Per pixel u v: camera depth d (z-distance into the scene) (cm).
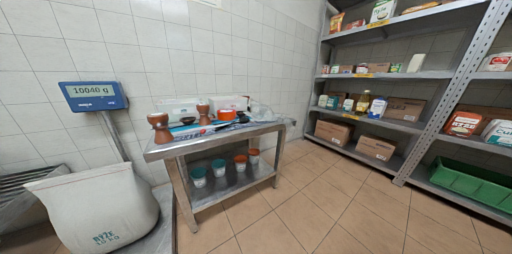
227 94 99.4
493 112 64.1
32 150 49.4
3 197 37.1
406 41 100.7
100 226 39.5
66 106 52.2
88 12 47.0
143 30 59.5
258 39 97.7
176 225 65.3
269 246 57.9
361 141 123.8
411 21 81.5
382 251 53.9
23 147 47.5
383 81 120.5
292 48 120.8
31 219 55.1
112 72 58.1
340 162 127.4
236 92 103.2
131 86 64.4
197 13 69.9
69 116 53.8
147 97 70.4
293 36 116.4
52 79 47.2
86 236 38.0
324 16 120.8
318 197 86.2
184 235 60.9
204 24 74.0
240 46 91.7
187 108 62.6
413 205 76.5
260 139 138.7
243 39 91.1
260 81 112.9
